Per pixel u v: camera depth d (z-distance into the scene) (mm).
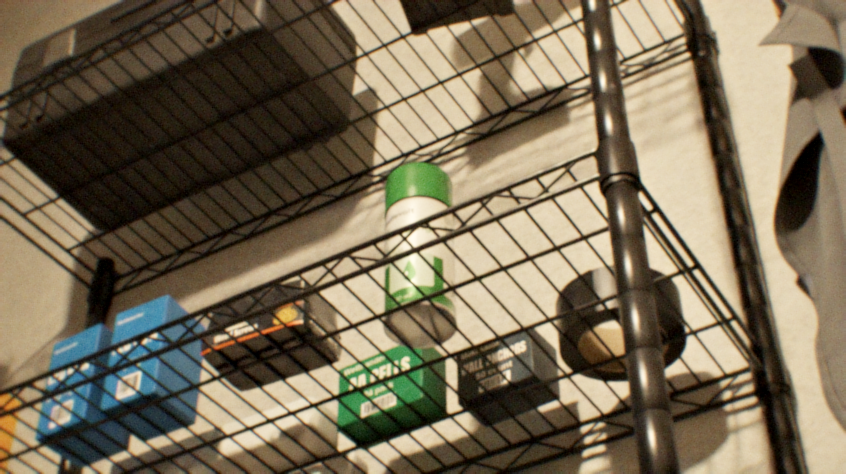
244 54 1624
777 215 1329
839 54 1311
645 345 943
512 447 1390
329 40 1607
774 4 1446
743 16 1588
